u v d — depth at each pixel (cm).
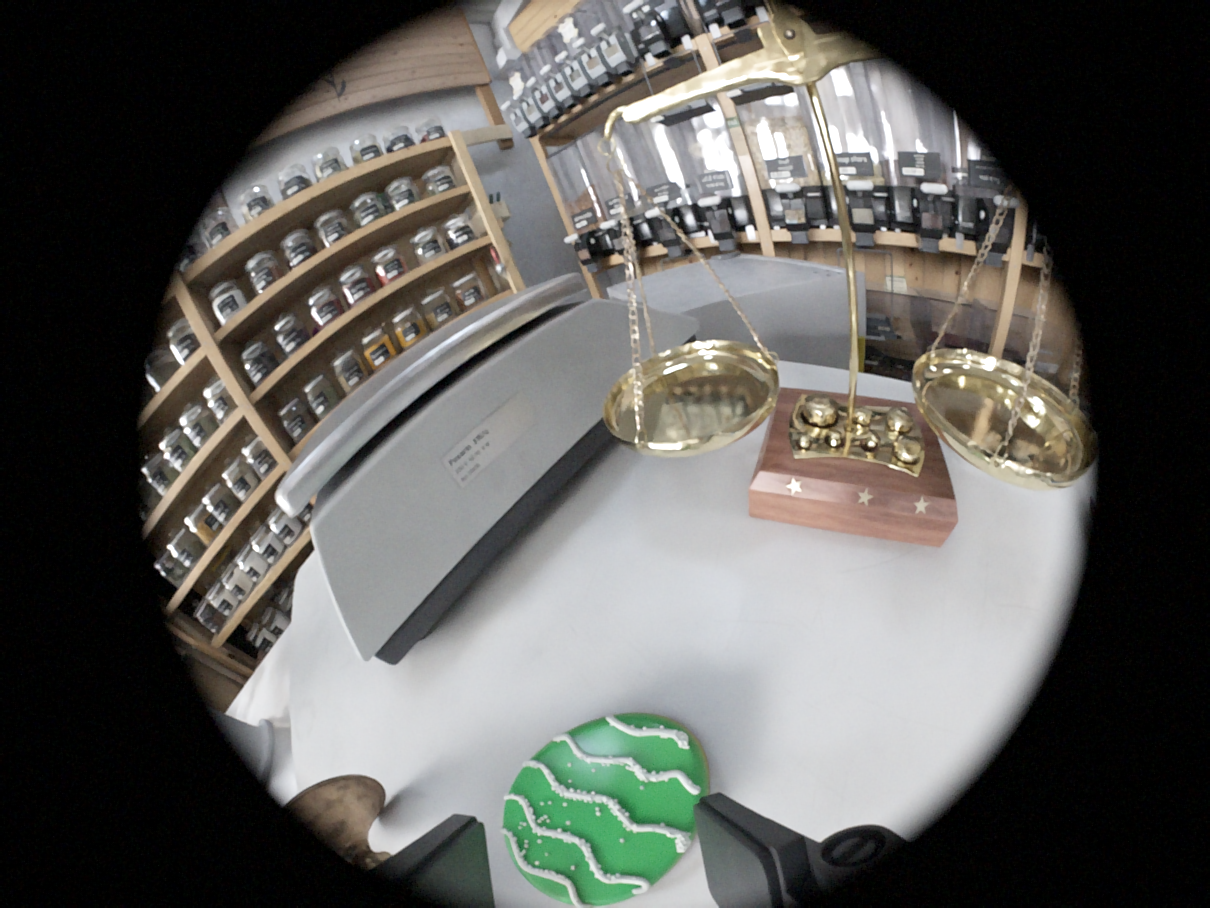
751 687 9.7
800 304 42.5
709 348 19.9
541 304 17.0
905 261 75.3
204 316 31.8
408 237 92.1
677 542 16.9
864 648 8.6
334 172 44.5
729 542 15.7
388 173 63.1
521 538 20.8
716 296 42.6
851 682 7.9
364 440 11.1
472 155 92.9
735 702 9.4
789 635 10.8
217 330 38.5
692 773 6.8
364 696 12.4
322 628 18.3
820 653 9.5
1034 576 5.1
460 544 15.6
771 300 41.5
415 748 9.6
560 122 77.3
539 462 18.9
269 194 40.0
